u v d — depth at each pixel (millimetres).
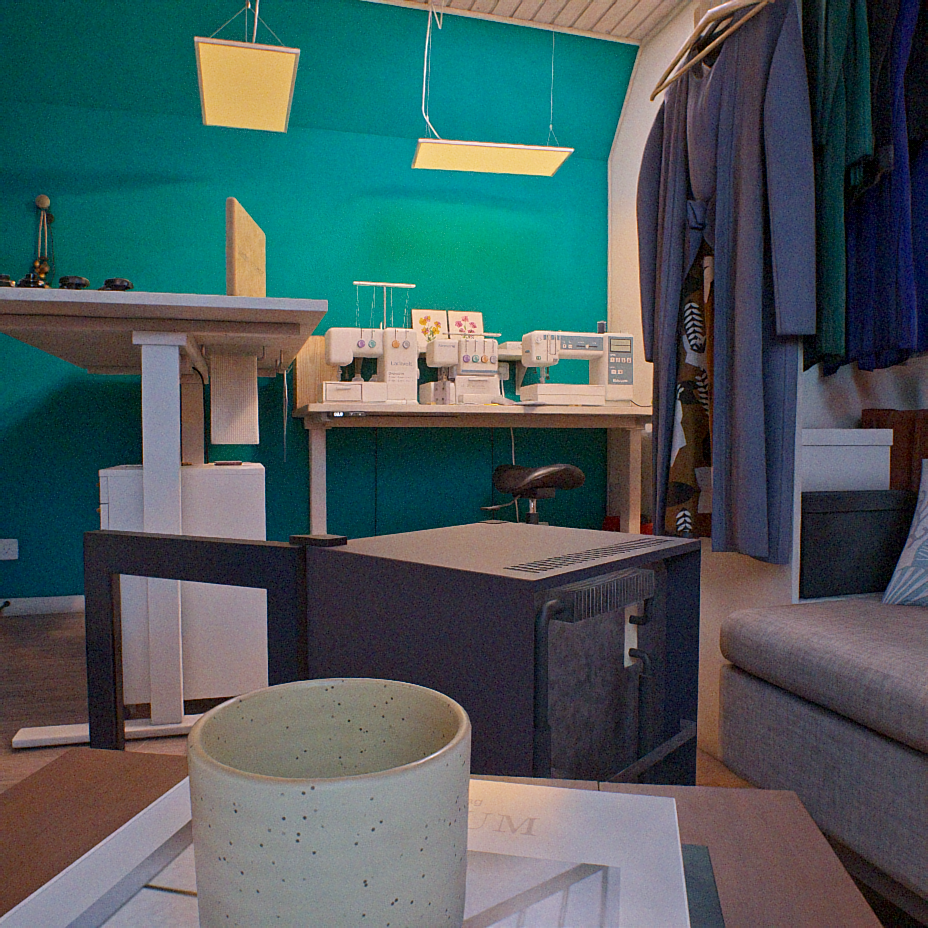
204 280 3155
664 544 1007
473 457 3519
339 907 183
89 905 251
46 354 2994
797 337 1376
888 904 1114
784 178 1310
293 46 3035
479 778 473
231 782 185
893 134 1361
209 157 3140
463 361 2943
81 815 420
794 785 1083
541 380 2989
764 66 1367
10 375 2960
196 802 197
